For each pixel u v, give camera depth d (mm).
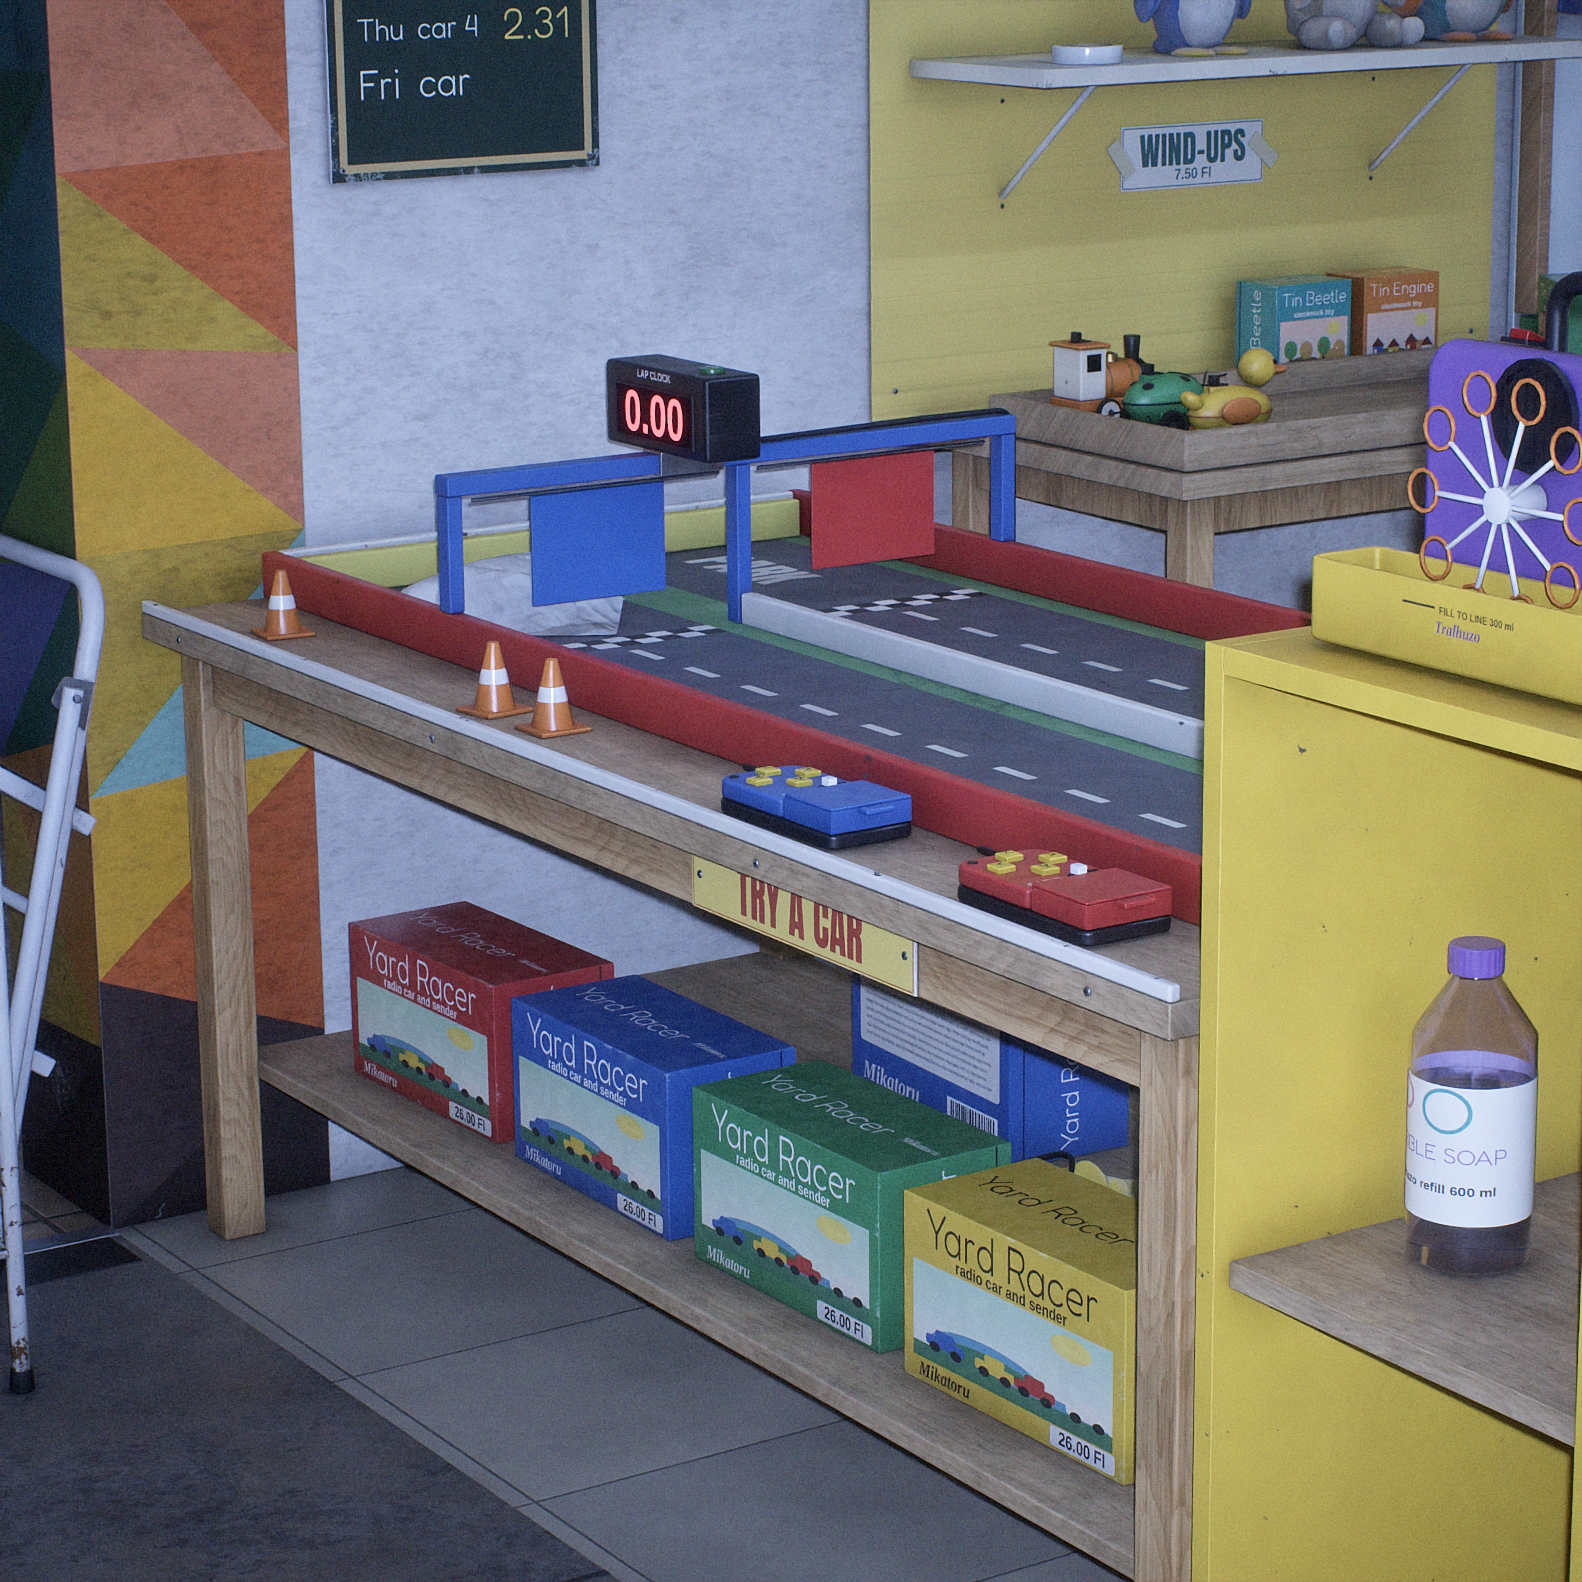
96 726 3860
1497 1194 2506
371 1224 3982
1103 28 4345
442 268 3969
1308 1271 2536
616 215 4065
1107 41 4351
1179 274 4467
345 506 3961
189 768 3854
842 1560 3210
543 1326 3710
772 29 4123
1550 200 4691
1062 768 3173
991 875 2754
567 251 4042
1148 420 4091
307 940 4032
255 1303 3775
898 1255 3151
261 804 3974
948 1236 3047
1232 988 2513
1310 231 4558
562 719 3309
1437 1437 2692
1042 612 3783
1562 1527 2777
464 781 3406
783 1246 3256
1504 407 2355
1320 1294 2497
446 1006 3707
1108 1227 3001
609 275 4074
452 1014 3700
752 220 4155
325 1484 3366
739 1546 3238
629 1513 3303
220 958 3874
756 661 3581
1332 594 2426
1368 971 2574
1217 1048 2516
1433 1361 2400
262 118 3830
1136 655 3589
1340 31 4265
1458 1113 2495
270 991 4020
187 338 3832
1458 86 4637
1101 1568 3190
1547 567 2308
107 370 3794
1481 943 2506
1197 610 3654
